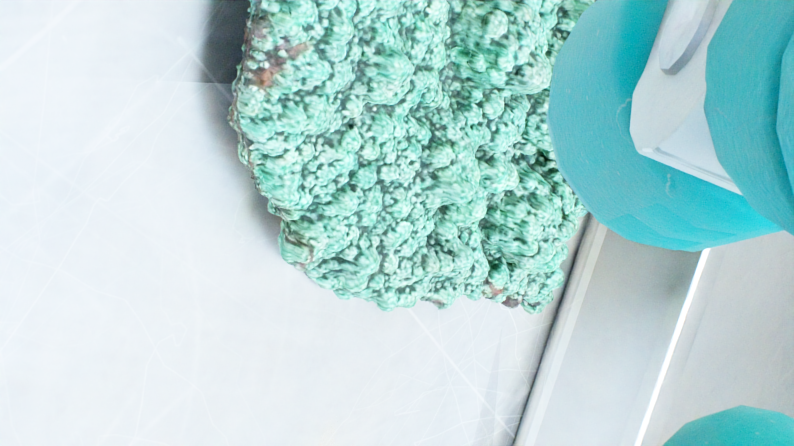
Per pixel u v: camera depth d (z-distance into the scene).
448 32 0.204
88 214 0.191
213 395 0.221
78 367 0.199
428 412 0.265
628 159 0.084
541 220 0.224
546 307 0.283
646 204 0.087
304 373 0.235
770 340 0.352
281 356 0.230
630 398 0.268
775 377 0.362
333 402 0.244
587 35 0.089
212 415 0.223
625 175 0.086
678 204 0.083
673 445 0.104
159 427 0.215
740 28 0.064
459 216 0.220
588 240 0.279
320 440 0.245
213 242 0.210
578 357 0.278
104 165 0.190
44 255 0.188
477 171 0.210
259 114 0.190
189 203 0.204
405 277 0.215
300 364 0.234
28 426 0.196
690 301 0.257
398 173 0.204
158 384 0.212
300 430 0.240
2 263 0.184
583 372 0.277
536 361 0.287
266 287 0.222
